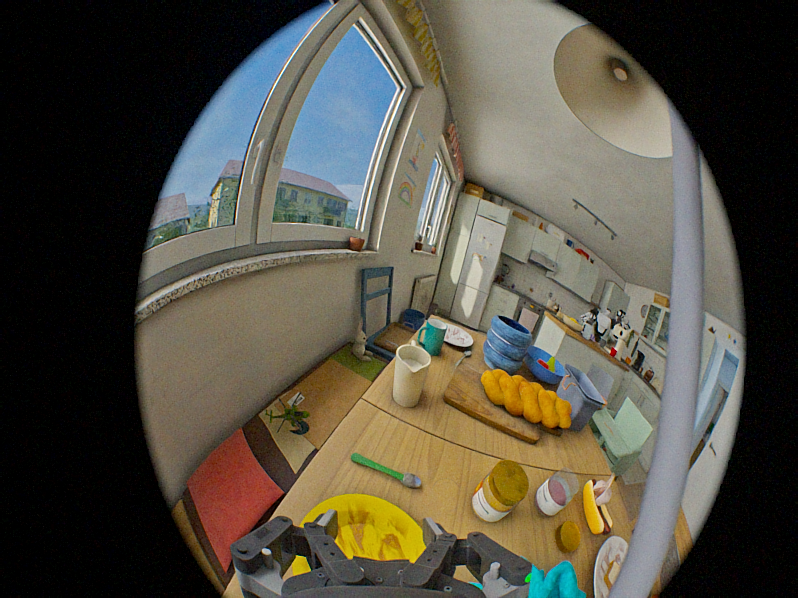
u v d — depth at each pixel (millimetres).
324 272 708
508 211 2696
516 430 411
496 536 200
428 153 1195
